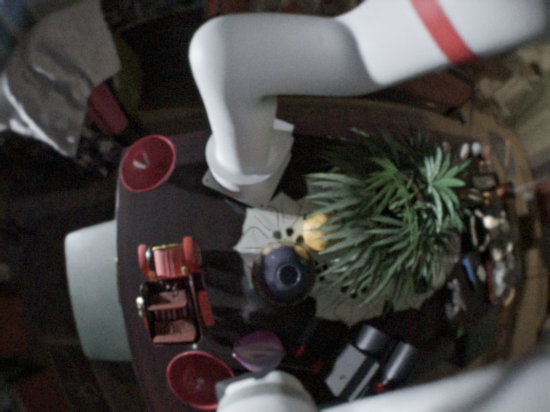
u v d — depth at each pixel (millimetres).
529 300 872
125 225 353
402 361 166
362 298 338
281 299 300
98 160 754
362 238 249
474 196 157
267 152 283
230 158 272
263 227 361
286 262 300
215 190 374
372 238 253
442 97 980
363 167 281
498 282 323
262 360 269
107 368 756
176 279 286
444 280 348
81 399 656
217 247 352
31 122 362
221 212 365
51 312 790
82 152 639
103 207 958
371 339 237
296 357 313
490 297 327
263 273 306
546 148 916
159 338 233
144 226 355
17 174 995
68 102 419
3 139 441
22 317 733
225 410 94
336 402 433
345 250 357
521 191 1177
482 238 354
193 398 251
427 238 213
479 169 401
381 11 69
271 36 111
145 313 245
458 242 349
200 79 144
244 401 97
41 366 665
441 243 220
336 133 412
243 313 329
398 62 86
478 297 337
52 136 475
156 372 293
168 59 903
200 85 154
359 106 1163
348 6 461
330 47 116
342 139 307
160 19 622
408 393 51
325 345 319
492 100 1242
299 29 109
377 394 159
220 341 316
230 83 140
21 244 864
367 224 253
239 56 120
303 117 1114
